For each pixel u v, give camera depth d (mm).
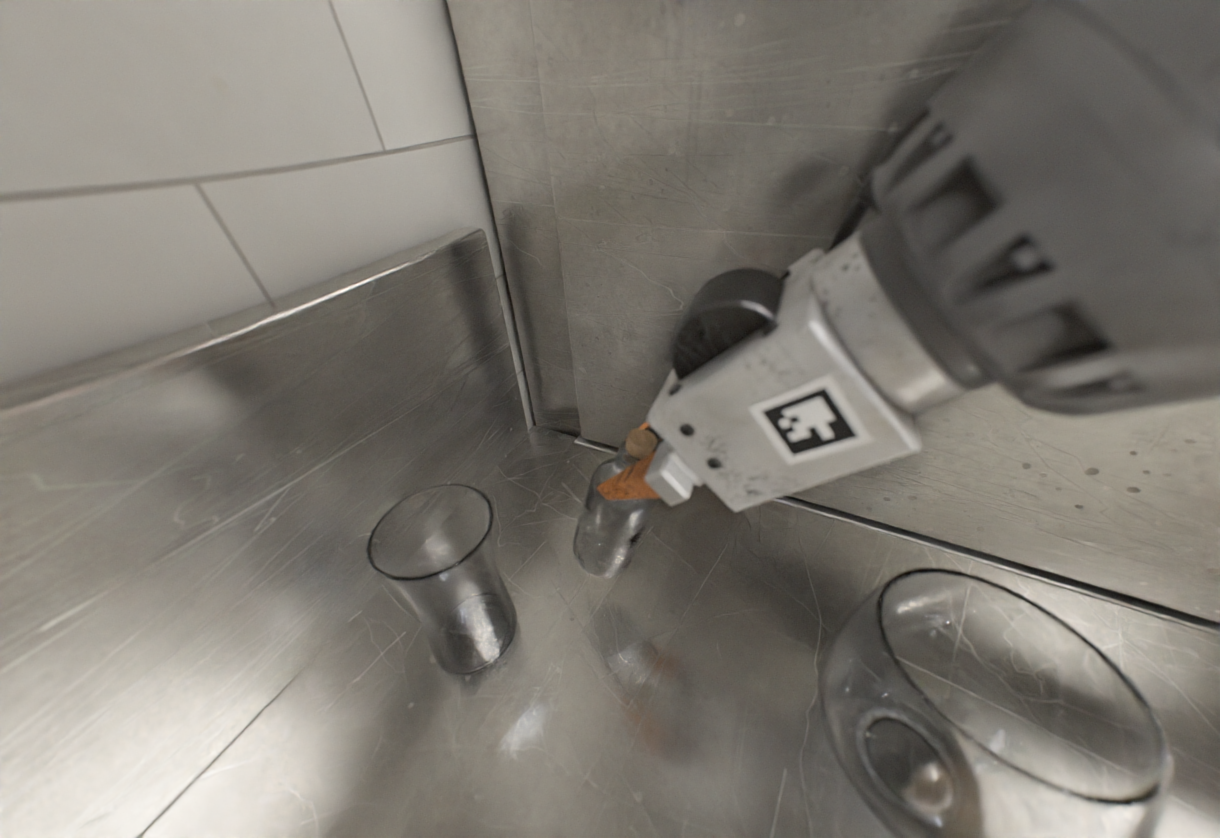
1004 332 112
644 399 384
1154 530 289
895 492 338
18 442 177
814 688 276
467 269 335
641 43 247
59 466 185
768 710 267
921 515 341
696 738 257
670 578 330
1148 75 91
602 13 248
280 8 233
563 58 266
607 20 248
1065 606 317
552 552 350
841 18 215
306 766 259
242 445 231
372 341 278
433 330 318
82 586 200
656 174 278
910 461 320
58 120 185
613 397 398
